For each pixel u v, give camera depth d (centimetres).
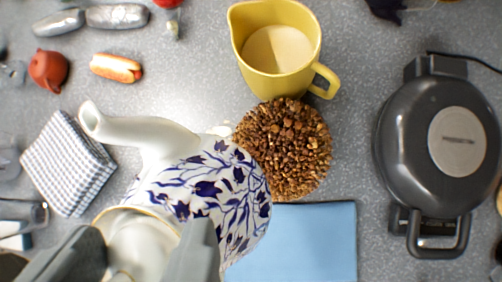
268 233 45.7
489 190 33.3
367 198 45.5
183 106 51.6
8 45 61.2
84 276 10.3
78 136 46.5
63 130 47.3
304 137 37.1
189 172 16.9
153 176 16.5
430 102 35.2
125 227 13.3
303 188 38.4
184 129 19.7
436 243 42.6
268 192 21.4
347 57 49.4
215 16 53.7
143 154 18.5
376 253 43.8
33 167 46.1
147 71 53.7
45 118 55.6
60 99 55.7
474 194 32.6
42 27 54.7
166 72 53.1
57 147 46.8
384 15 47.1
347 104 48.2
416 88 36.7
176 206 14.5
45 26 54.5
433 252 34.1
